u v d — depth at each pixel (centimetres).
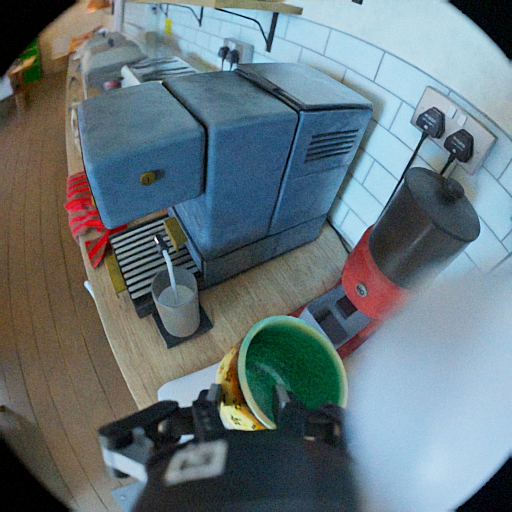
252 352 24.4
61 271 147.3
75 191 67.2
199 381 45.2
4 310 121.7
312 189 50.8
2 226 154.5
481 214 38.3
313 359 23.8
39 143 218.2
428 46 32.0
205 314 54.0
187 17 90.2
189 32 94.7
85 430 100.6
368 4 35.5
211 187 36.3
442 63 31.9
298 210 54.0
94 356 124.6
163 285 45.7
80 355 122.7
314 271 66.1
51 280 142.3
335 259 69.2
